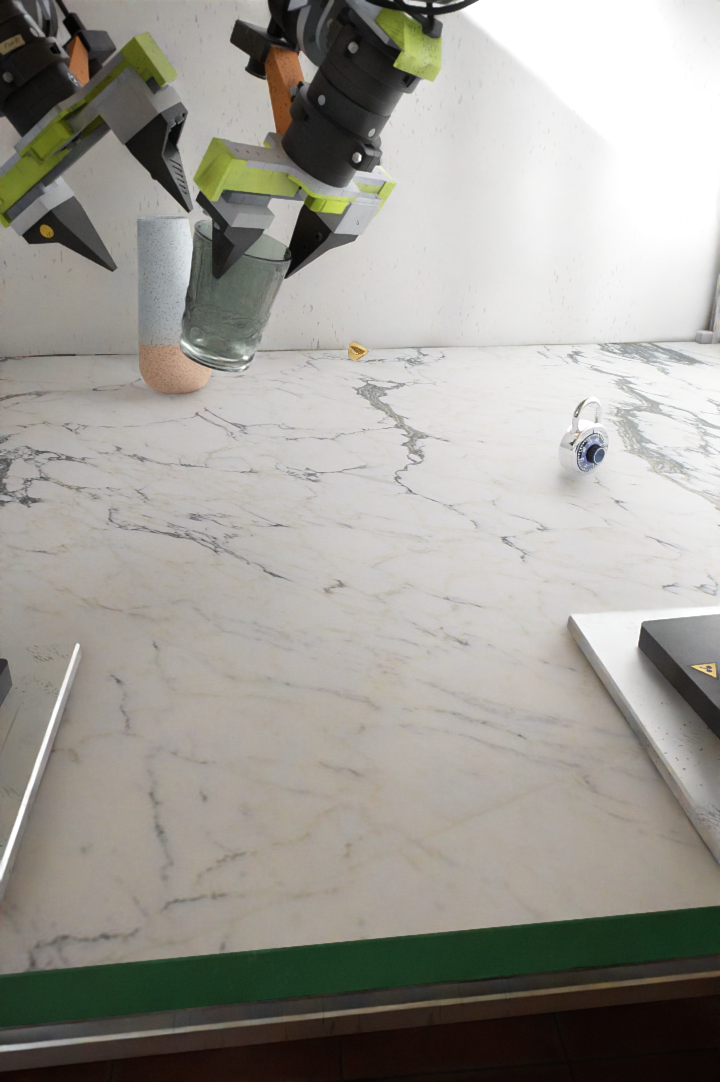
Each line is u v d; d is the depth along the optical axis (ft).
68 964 1.078
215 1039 1.212
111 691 1.604
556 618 1.852
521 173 3.901
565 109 3.824
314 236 2.223
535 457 2.774
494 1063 3.709
